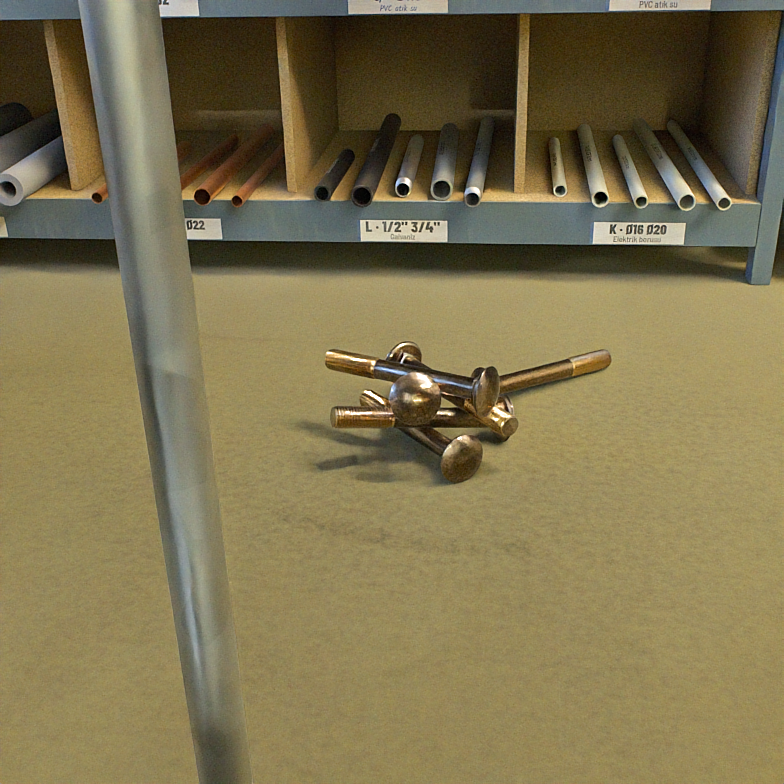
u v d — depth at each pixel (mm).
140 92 249
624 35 1438
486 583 705
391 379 843
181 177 1259
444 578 711
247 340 1089
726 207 1133
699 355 1028
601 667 627
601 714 592
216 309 1171
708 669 624
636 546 739
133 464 861
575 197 1192
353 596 695
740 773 551
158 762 568
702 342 1056
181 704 608
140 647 654
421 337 1085
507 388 930
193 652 330
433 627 665
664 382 976
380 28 1469
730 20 1286
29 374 1026
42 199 1245
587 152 1306
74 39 1241
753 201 1160
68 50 1224
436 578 711
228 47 1505
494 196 1203
